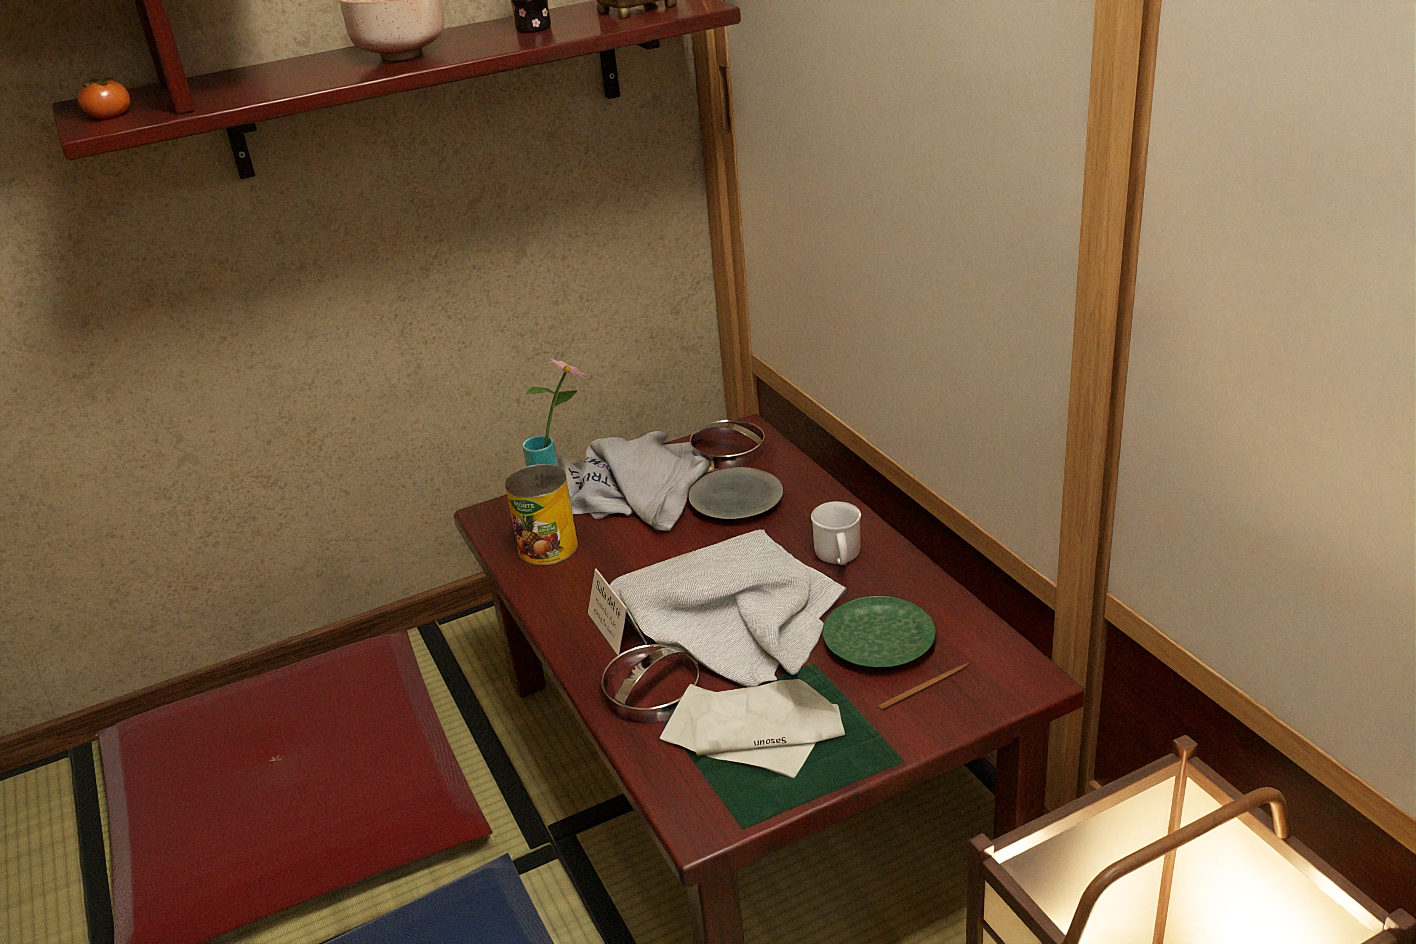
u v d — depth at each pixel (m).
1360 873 1.201
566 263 1.883
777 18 1.612
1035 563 1.459
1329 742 1.180
